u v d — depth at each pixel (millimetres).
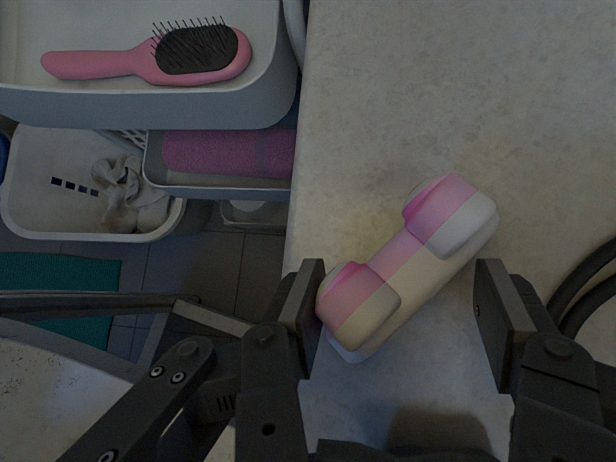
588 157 158
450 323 156
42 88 344
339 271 114
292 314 104
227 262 1086
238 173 639
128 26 431
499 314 97
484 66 173
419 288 118
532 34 172
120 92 331
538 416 64
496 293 103
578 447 60
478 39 176
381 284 115
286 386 74
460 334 155
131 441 73
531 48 171
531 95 167
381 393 156
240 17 408
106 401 380
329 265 169
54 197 1036
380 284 115
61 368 394
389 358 158
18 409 393
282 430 66
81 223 1082
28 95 356
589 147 159
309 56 191
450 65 176
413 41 181
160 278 1114
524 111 166
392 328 121
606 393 79
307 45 193
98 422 78
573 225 155
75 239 896
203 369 90
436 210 110
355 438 155
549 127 163
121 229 1087
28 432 387
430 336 156
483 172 165
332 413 158
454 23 179
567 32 169
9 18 451
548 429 62
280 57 326
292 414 68
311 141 182
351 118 180
